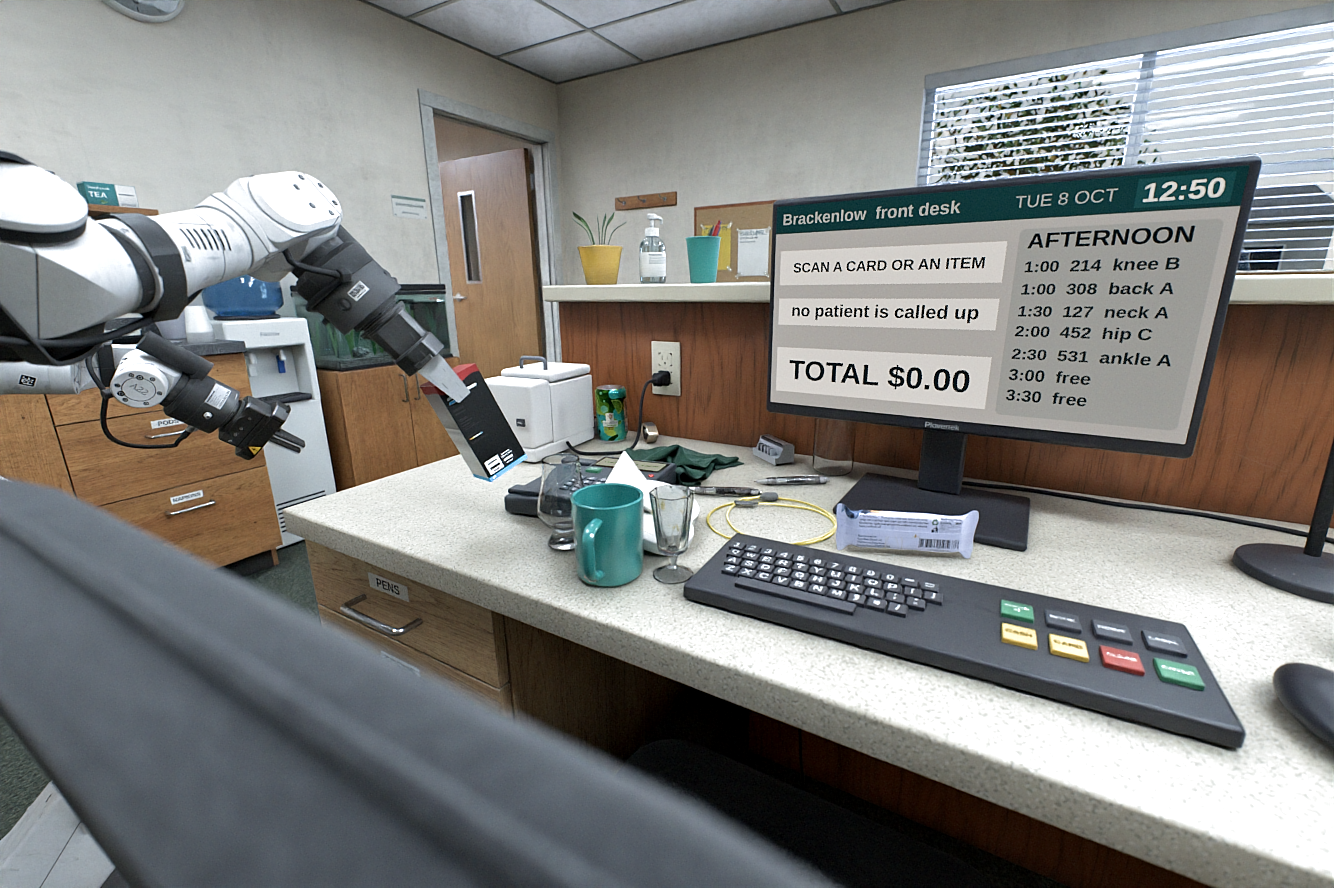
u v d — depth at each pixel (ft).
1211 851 1.124
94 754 0.249
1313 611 1.857
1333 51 7.119
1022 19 8.516
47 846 2.328
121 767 0.239
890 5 9.312
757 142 10.891
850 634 1.696
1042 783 1.260
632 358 4.136
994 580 2.075
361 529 2.587
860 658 1.653
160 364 3.038
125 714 0.266
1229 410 2.555
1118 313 2.197
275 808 0.215
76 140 6.536
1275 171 7.796
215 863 0.198
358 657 0.309
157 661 0.298
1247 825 1.133
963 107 9.242
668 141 11.800
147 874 0.209
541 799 0.214
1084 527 2.511
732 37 10.559
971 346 2.492
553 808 0.211
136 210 6.563
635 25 10.023
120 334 1.500
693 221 11.926
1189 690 1.418
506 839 0.188
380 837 0.201
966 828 3.657
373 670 0.293
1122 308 2.187
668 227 12.249
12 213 1.190
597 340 4.260
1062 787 1.240
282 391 8.037
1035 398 2.407
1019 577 2.094
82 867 2.408
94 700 0.276
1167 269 2.093
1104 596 1.961
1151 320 2.150
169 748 0.245
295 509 2.833
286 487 7.884
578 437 3.866
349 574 2.788
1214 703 1.374
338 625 2.973
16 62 6.086
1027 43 8.550
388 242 9.897
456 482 3.197
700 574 2.018
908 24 9.248
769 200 10.982
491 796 0.215
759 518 2.652
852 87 9.863
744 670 1.613
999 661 1.536
